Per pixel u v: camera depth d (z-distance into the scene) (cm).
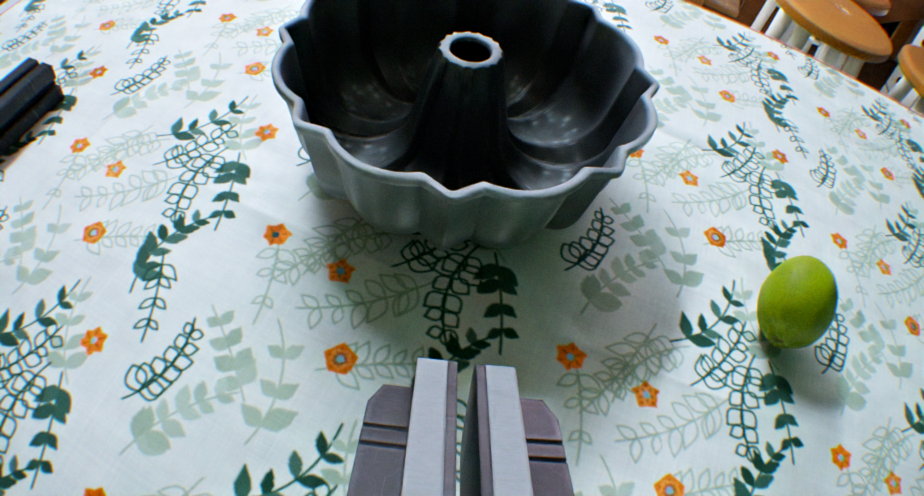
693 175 47.1
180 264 35.8
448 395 8.5
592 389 34.3
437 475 6.9
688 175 47.0
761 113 54.7
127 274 34.8
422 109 39.5
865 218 47.6
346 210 40.2
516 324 36.4
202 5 54.5
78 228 36.3
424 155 41.0
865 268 43.6
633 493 30.5
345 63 45.1
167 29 51.4
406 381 33.2
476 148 40.3
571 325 36.9
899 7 177.5
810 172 50.2
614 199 44.0
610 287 39.0
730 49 61.8
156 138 42.3
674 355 36.4
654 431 33.0
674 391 34.8
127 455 27.9
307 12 37.9
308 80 40.9
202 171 40.8
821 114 57.0
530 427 8.6
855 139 55.4
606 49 42.7
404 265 38.1
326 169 34.7
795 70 62.0
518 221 33.2
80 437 27.9
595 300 38.2
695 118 52.1
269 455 29.4
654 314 38.1
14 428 27.2
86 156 40.4
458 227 33.6
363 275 37.2
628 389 34.5
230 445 29.4
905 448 33.4
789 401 35.1
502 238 35.0
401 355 34.2
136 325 32.7
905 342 39.3
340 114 44.0
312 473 29.2
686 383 35.2
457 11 46.7
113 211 37.6
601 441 32.3
